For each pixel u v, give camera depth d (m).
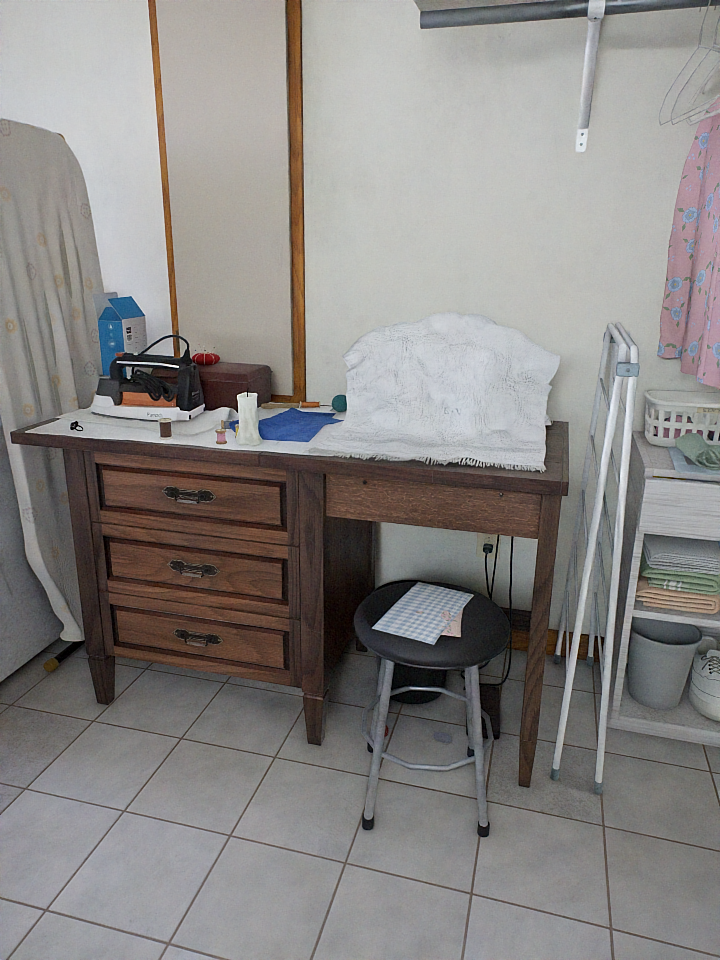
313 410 1.985
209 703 1.958
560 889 1.407
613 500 2.026
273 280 2.068
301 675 1.739
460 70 1.816
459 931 1.319
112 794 1.633
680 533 1.608
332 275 2.053
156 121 2.062
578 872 1.445
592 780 1.692
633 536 1.690
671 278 1.783
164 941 1.297
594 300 1.887
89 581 1.825
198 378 1.855
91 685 2.032
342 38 1.868
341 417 1.908
